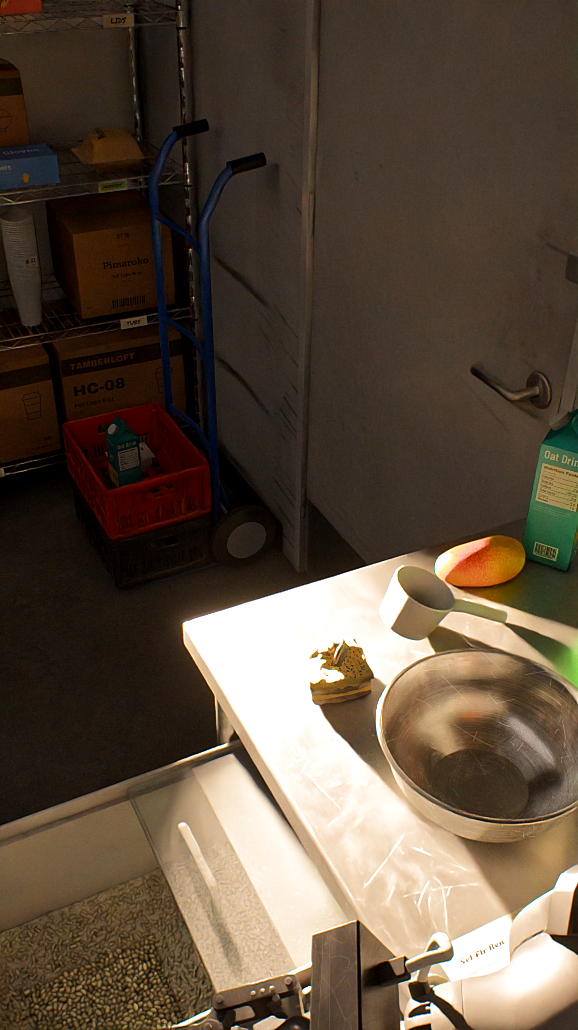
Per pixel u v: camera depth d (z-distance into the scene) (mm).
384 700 1047
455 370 1845
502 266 1638
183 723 2326
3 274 3099
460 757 1106
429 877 978
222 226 2675
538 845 1012
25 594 2704
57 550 2870
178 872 1408
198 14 2467
